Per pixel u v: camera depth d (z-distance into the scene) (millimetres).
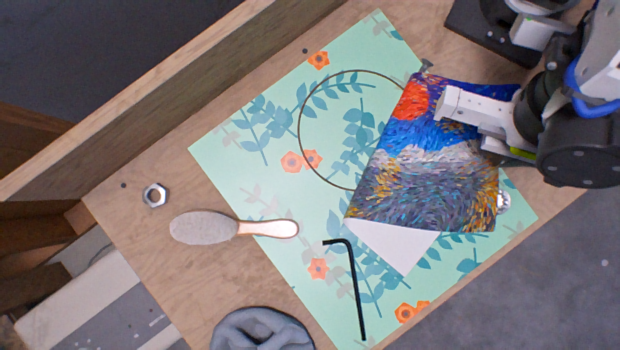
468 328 1490
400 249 612
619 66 314
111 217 612
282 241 614
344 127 620
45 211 1318
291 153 618
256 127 618
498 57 627
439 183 546
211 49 466
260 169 616
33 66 529
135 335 958
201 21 705
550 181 336
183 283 611
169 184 615
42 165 454
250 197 615
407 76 624
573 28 414
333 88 622
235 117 618
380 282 614
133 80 728
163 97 494
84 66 599
